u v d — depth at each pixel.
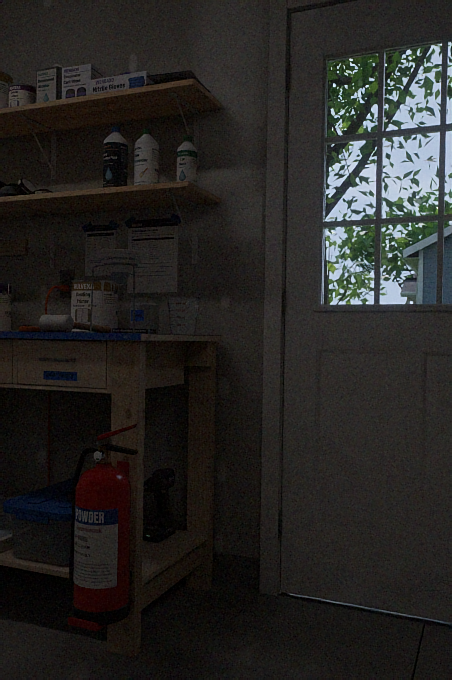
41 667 1.690
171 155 2.355
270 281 2.185
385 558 2.047
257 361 2.220
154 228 2.381
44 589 2.202
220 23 2.279
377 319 2.059
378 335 2.058
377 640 1.871
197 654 1.769
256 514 2.219
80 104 2.255
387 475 2.047
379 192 2.066
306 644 1.838
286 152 2.180
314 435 2.139
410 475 2.018
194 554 2.158
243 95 2.244
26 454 2.612
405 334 2.025
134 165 2.209
